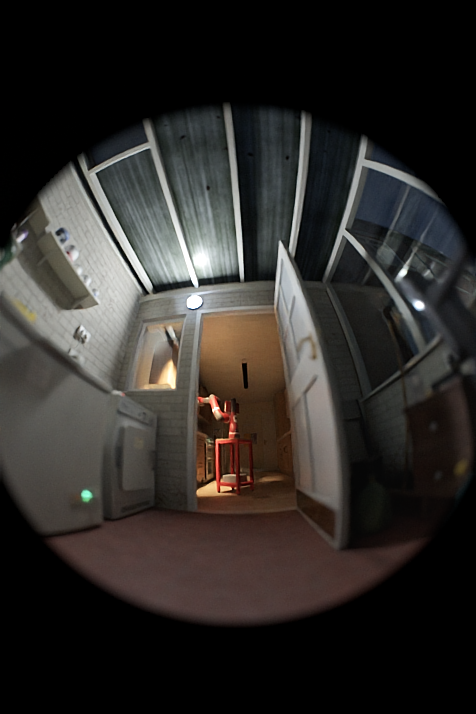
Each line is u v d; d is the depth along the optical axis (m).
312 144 0.691
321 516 0.697
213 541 0.702
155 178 0.993
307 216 1.449
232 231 1.674
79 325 1.261
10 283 0.479
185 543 0.646
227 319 2.383
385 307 2.098
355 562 0.312
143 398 1.749
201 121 0.528
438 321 0.293
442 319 0.279
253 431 6.276
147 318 2.233
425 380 0.774
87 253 1.208
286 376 1.695
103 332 1.617
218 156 0.881
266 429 6.141
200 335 2.104
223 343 3.431
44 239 0.610
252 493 2.083
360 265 2.548
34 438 0.388
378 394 1.318
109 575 0.229
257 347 3.577
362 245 1.272
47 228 0.643
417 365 0.850
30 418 0.390
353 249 2.810
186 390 1.761
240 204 1.370
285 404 5.045
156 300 2.360
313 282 2.336
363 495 0.614
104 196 0.983
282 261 1.457
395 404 1.082
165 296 2.325
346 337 1.894
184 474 1.411
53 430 0.501
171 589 0.261
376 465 0.810
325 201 1.243
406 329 2.937
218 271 2.215
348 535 0.467
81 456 0.633
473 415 0.262
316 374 0.923
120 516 0.794
